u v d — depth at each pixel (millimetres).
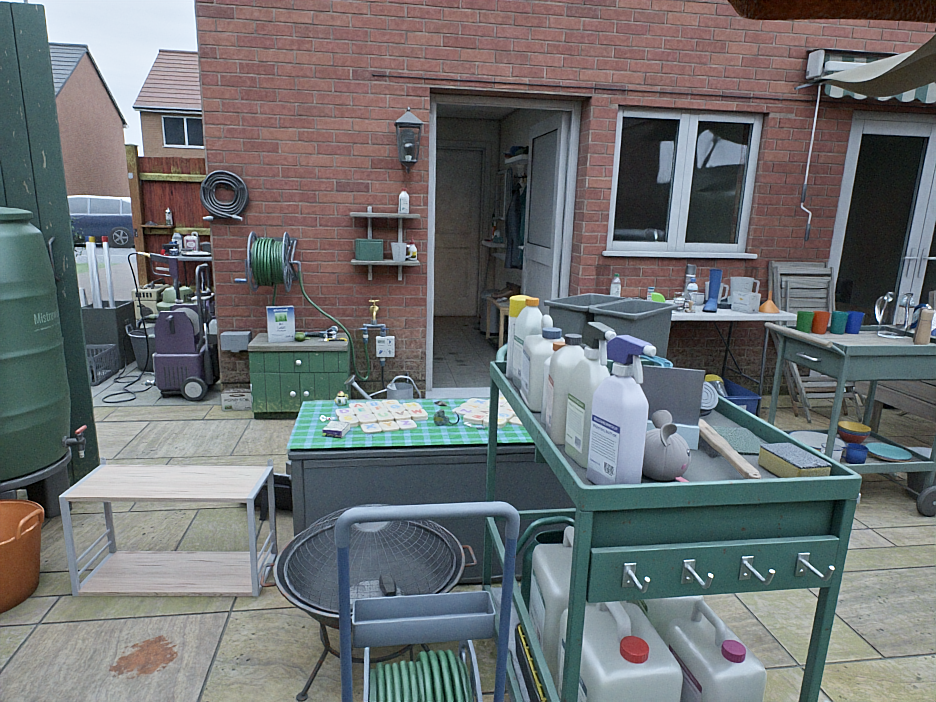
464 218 7396
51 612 2045
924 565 2473
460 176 7271
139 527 2585
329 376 3847
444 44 3820
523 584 1858
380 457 2086
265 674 1805
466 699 1161
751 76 4139
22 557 2045
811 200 4414
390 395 3799
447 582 1705
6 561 1993
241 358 4106
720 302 4344
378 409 2370
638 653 1185
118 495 2059
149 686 1749
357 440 2103
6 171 2529
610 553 1043
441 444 2091
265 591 2187
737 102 4171
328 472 2070
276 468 3189
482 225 7398
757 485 1053
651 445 1103
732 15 4026
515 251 6025
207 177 3757
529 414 1357
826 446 2758
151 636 1947
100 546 2437
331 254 4027
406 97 3866
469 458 2127
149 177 6893
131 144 6732
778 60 4140
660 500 1033
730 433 1358
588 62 3968
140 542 2473
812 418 4218
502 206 7087
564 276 4506
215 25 3622
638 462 1048
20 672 1786
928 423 4186
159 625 1998
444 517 948
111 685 1748
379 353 4052
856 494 1087
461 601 1132
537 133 4982
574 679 1100
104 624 1996
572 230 4433
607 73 4002
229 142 3780
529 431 1345
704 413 1489
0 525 2237
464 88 3902
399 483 2116
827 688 1815
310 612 1557
